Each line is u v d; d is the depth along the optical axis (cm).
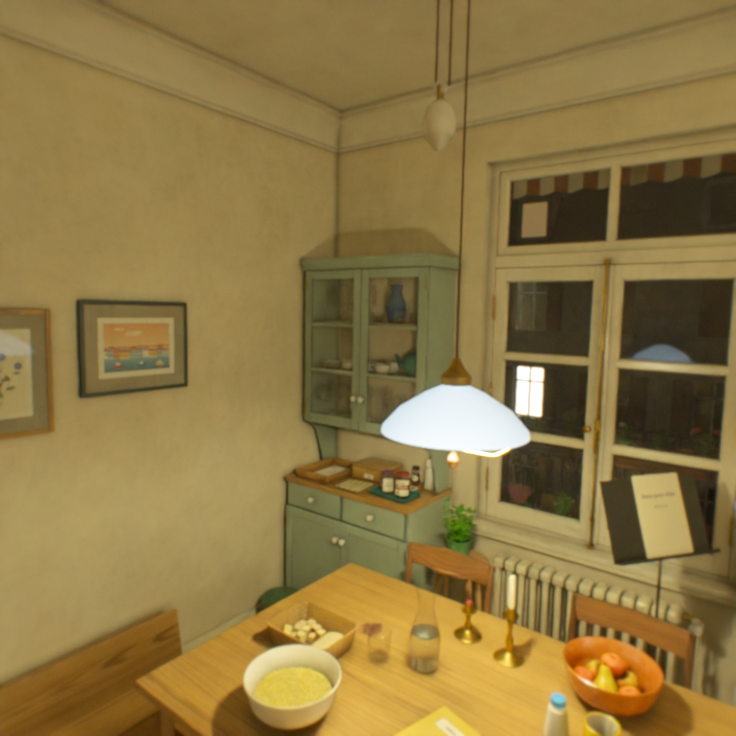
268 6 206.9
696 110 224.6
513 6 203.7
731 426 229.2
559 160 264.9
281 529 325.9
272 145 298.9
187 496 272.6
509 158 273.8
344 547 296.0
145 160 242.7
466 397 140.0
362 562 289.5
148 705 249.4
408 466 318.8
